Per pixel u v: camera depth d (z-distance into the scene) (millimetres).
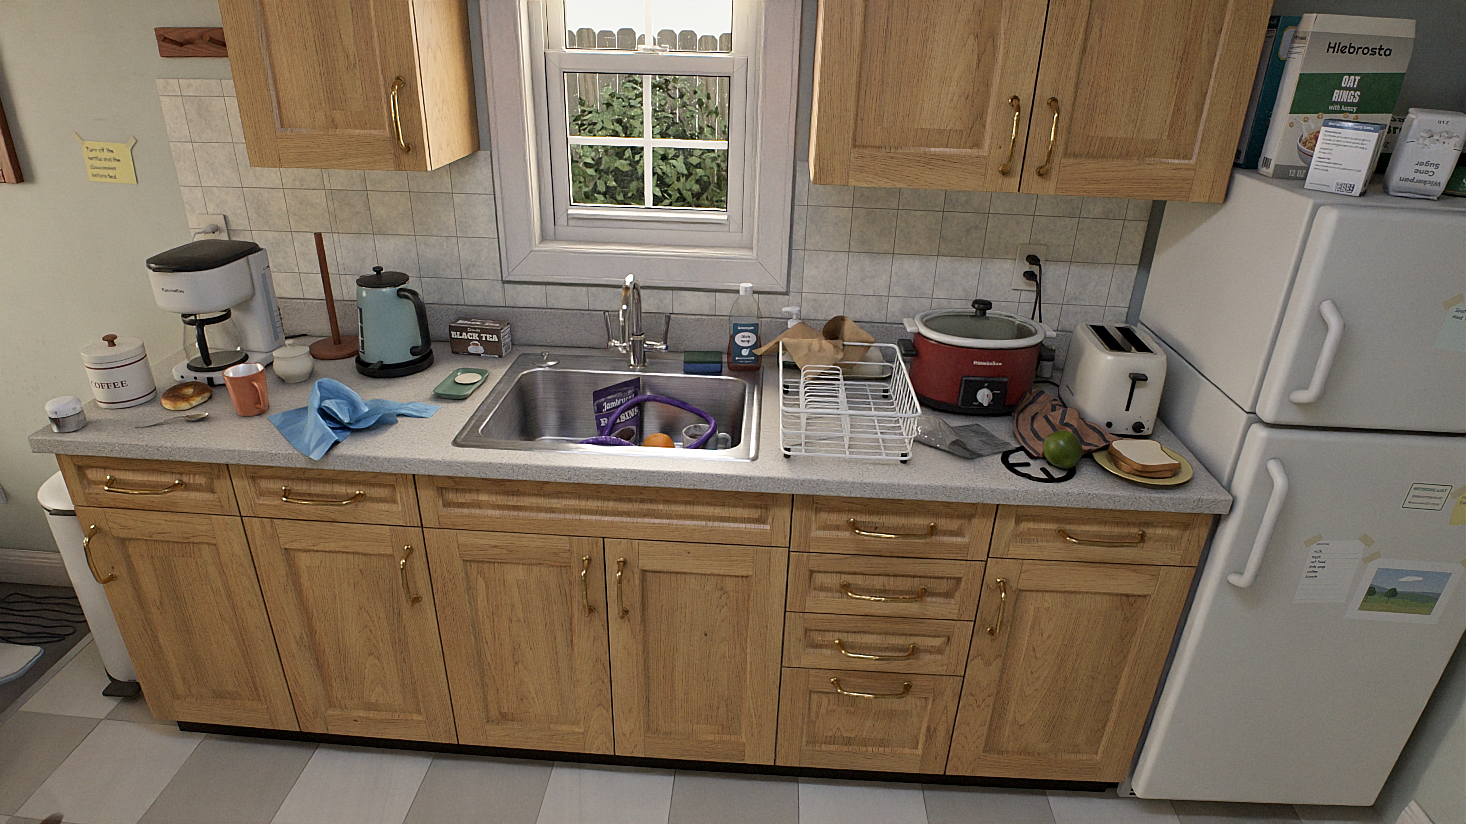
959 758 1898
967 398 1788
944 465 1625
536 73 1941
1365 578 1594
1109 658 1755
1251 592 1621
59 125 1983
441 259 2074
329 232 2059
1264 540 1507
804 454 1603
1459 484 1497
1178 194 1612
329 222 2048
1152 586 1670
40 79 1938
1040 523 1625
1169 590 1672
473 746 2050
